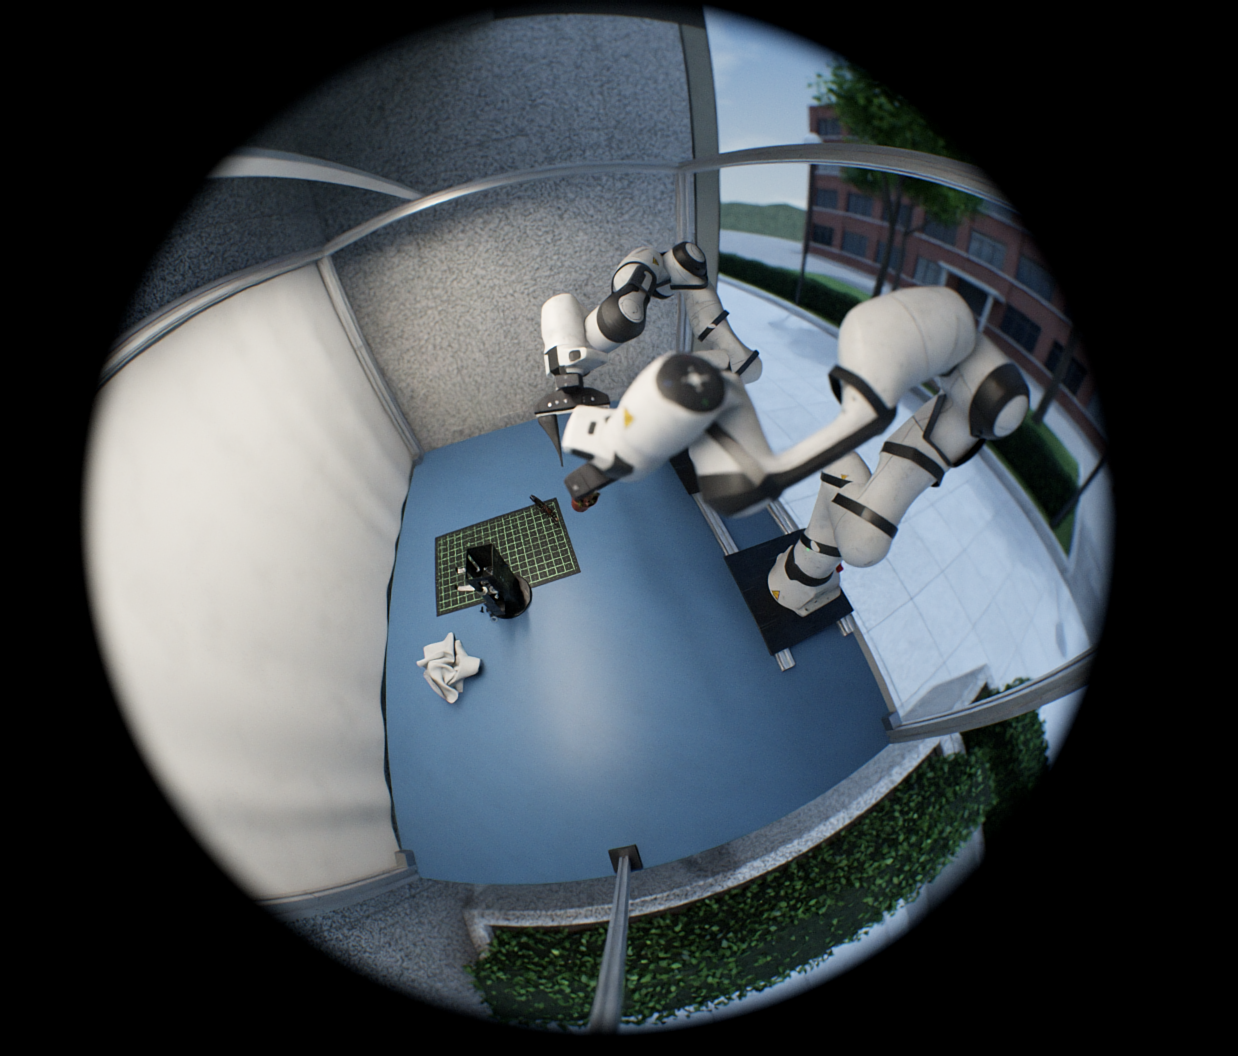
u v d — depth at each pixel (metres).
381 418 1.054
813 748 0.499
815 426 2.474
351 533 0.757
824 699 0.566
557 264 1.164
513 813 0.491
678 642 0.722
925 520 1.699
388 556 0.929
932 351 0.176
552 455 1.195
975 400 0.178
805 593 0.635
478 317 1.261
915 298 0.169
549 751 0.586
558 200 0.927
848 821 0.532
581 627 0.774
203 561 0.258
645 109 0.605
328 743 0.411
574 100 0.547
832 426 0.265
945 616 1.231
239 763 0.183
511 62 0.332
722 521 0.928
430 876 0.358
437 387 1.465
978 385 0.169
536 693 0.676
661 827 0.453
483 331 1.322
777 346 3.623
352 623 0.652
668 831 0.445
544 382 1.630
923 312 0.165
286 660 0.405
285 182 0.328
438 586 0.881
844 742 0.485
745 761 0.520
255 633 0.346
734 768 0.515
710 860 0.655
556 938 0.400
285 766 0.276
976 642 1.034
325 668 0.510
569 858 0.419
